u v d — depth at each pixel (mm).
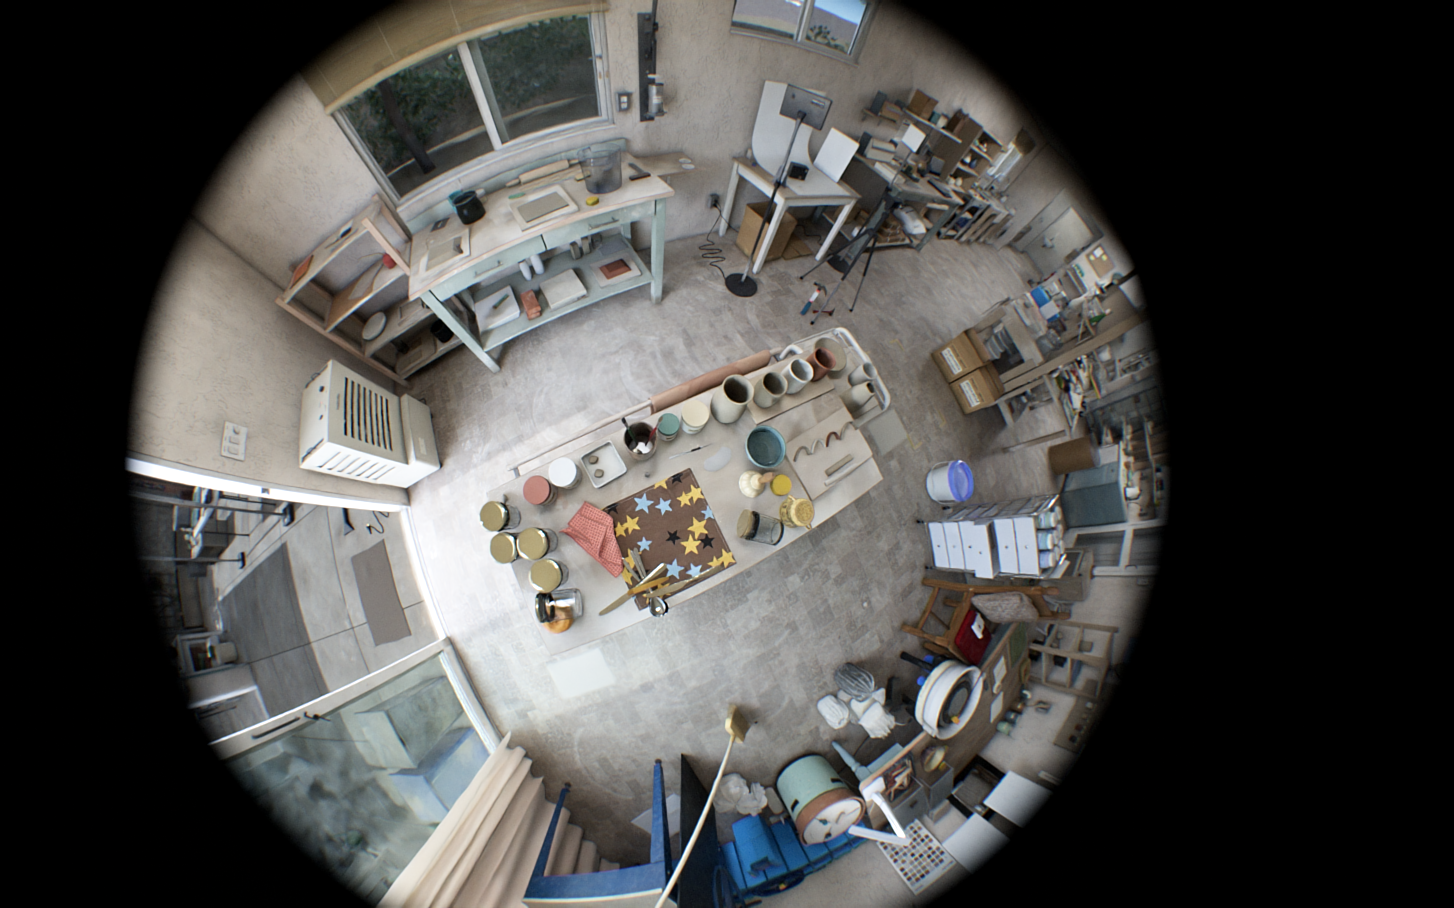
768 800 1073
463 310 1789
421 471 1520
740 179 1666
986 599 907
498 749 1092
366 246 982
